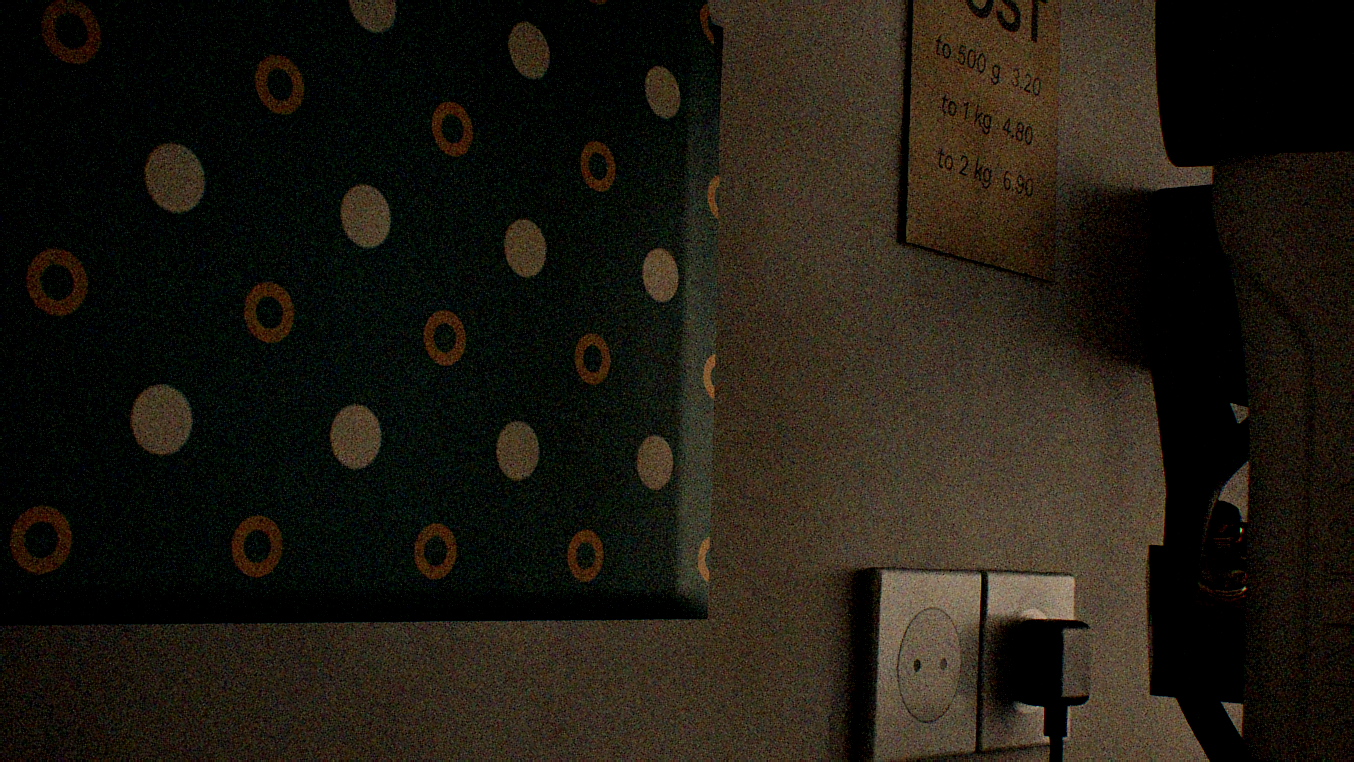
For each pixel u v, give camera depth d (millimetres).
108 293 334
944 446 851
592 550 427
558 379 420
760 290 751
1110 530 969
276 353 362
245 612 354
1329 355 406
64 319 328
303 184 368
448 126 399
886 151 820
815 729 774
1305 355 409
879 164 816
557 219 422
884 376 816
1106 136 972
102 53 336
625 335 438
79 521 328
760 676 747
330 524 370
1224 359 702
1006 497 891
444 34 400
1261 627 409
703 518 457
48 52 328
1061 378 933
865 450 804
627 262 440
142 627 534
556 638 660
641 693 693
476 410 401
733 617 735
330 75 375
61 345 327
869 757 790
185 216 347
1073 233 944
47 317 325
